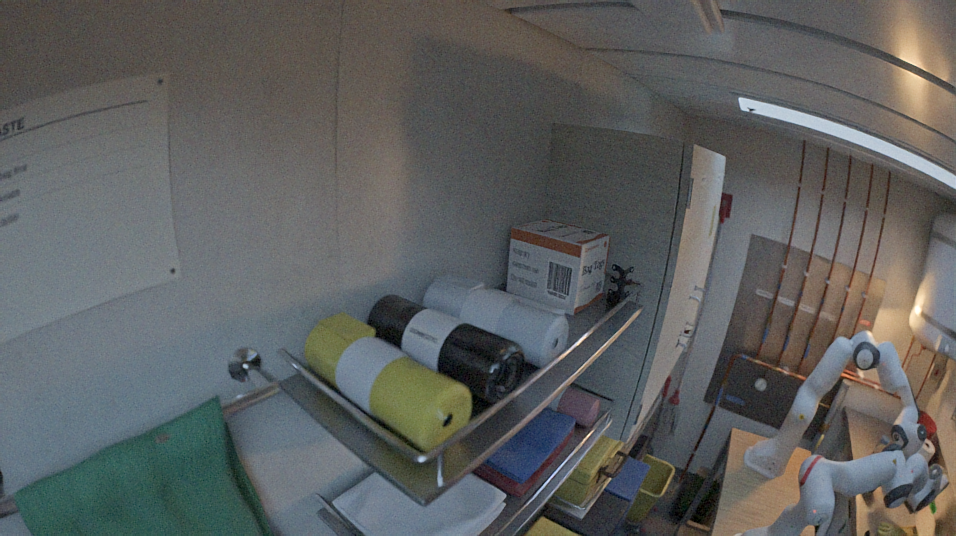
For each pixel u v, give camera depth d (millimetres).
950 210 795
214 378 392
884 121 461
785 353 1656
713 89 907
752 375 1809
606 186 743
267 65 336
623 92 1027
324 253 471
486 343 433
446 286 583
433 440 358
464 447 387
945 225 728
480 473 668
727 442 1544
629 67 896
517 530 564
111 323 283
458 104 565
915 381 1087
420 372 381
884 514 748
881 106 400
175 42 250
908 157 548
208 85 296
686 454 2179
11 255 176
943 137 299
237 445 433
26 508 147
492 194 691
